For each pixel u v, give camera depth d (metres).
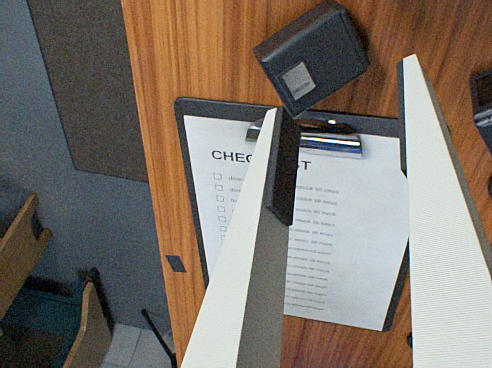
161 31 0.414
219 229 0.572
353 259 0.557
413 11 0.357
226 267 0.124
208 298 0.122
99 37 1.538
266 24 0.389
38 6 1.508
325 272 0.584
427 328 0.088
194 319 0.740
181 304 0.718
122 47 1.545
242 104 0.444
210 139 0.479
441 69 0.383
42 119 1.850
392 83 0.401
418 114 0.115
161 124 0.485
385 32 0.373
